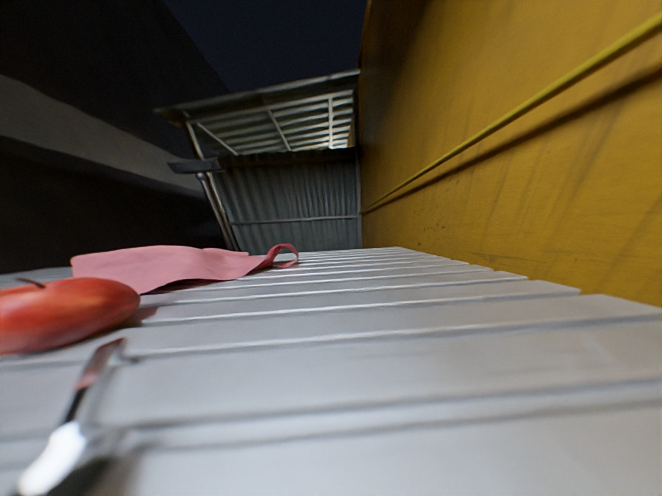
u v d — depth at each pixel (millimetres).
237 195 1511
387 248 451
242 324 112
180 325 115
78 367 92
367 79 951
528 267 253
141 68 1628
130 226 1406
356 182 1417
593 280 190
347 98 1291
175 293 183
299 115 1409
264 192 1487
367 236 1394
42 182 993
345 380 66
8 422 58
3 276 363
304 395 61
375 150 940
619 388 64
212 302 161
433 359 74
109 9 1417
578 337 82
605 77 169
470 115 324
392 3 580
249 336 98
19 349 83
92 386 64
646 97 149
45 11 1072
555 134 209
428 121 452
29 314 83
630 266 166
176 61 2051
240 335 100
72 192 1106
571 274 208
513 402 61
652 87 146
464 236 370
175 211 1830
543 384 60
